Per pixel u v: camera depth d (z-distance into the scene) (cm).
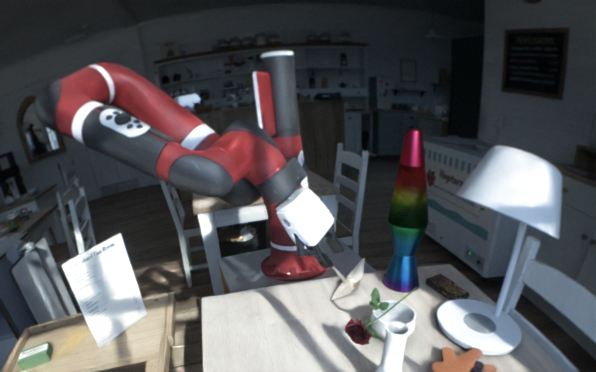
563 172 136.1
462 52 217.8
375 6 392.0
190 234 224.0
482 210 192.7
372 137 535.7
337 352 66.3
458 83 241.6
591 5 87.2
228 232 195.8
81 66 412.4
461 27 414.5
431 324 69.4
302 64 459.2
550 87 146.9
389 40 439.2
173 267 281.5
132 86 61.1
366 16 410.2
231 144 55.4
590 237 132.4
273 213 92.8
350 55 456.5
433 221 253.3
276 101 71.7
